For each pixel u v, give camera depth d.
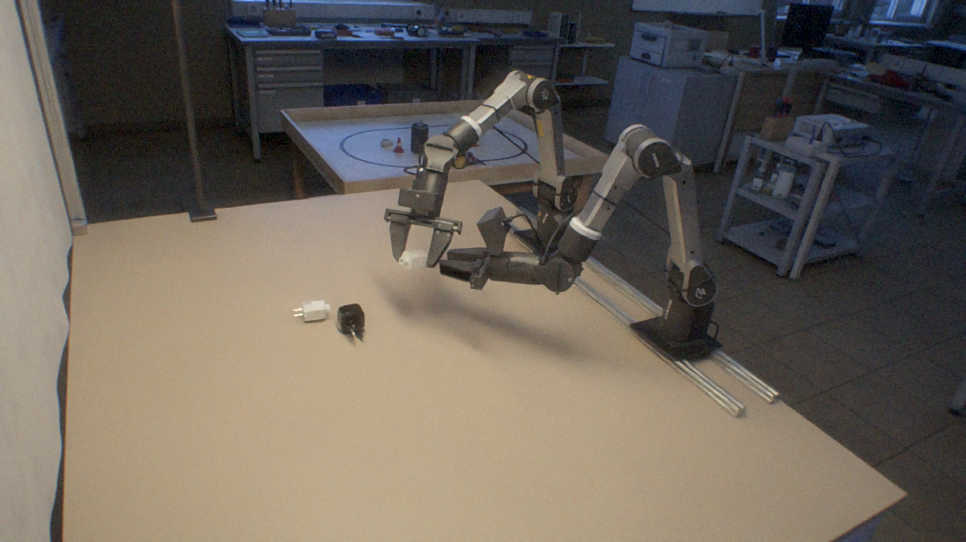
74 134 4.152
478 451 0.946
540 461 0.939
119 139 4.199
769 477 0.947
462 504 0.856
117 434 0.911
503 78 5.542
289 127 2.850
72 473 0.841
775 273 3.247
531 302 1.343
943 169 4.044
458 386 1.077
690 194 1.055
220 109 4.535
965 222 4.186
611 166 1.036
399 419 0.993
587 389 1.099
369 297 1.306
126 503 0.808
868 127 3.223
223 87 4.477
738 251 3.444
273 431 0.946
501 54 5.049
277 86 3.843
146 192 3.471
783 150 3.067
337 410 0.999
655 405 1.076
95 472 0.847
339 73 4.730
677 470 0.945
